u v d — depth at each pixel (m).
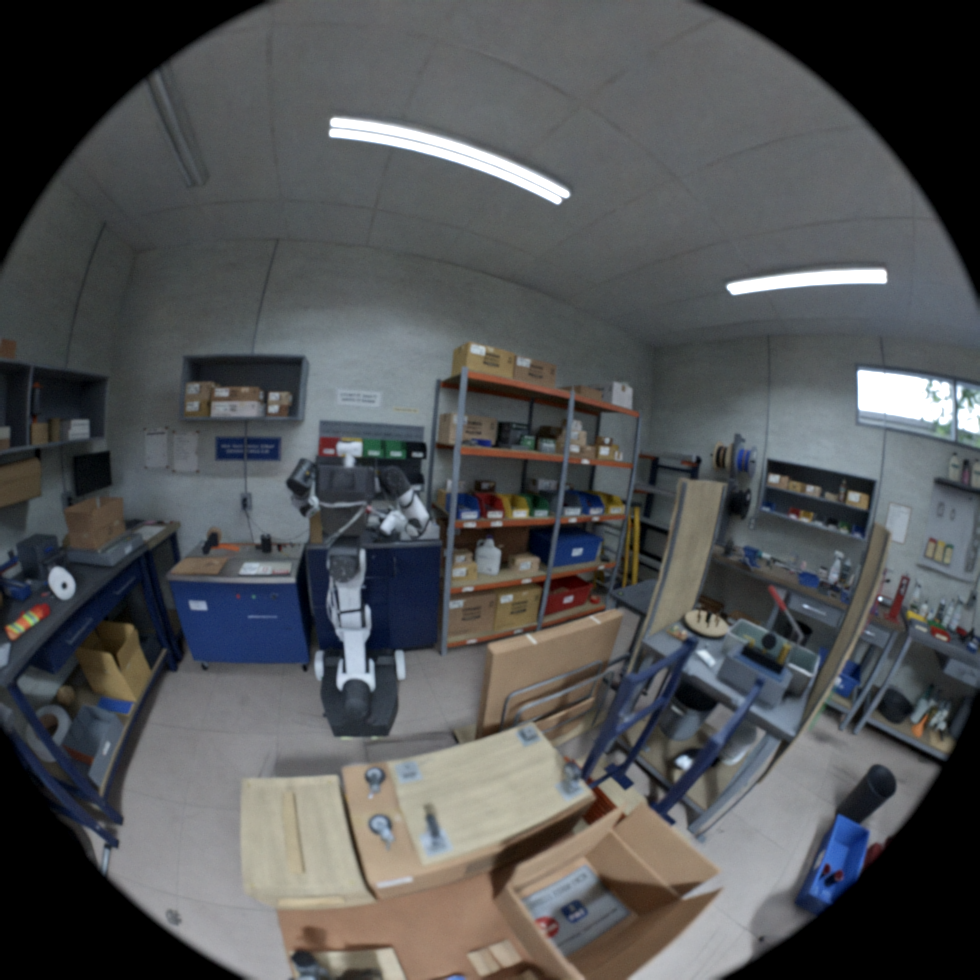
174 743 0.752
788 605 1.502
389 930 0.300
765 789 0.724
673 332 2.671
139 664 0.850
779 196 0.562
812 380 1.619
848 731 0.736
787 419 1.910
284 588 1.514
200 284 1.303
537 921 0.365
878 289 0.562
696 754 0.957
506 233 1.623
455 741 1.374
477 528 2.380
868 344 1.020
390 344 2.061
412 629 2.033
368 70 0.371
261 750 0.995
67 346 0.566
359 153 0.855
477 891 0.506
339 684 1.334
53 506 0.631
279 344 1.715
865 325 0.930
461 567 2.132
